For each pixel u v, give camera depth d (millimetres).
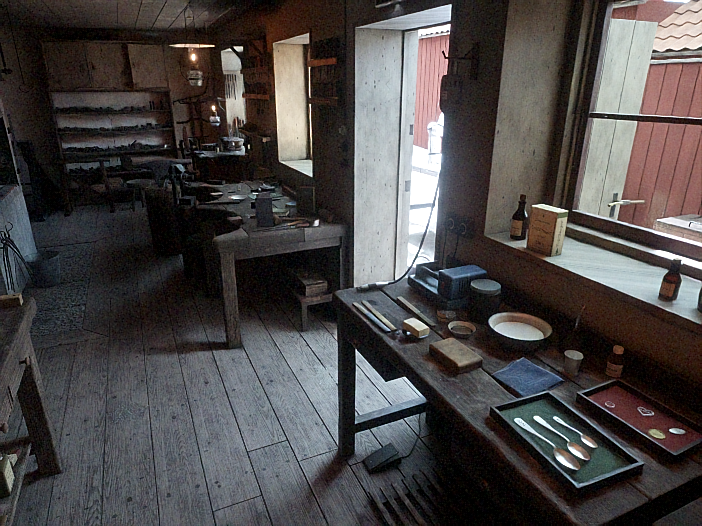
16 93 6401
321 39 3309
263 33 4546
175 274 4551
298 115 4593
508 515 1182
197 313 3771
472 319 1783
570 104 1917
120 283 4345
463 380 1436
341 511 2015
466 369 1471
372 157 3124
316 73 3482
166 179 4908
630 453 1109
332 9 3077
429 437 2438
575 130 1957
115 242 5482
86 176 7059
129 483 2159
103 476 2213
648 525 1110
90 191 6962
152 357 3161
